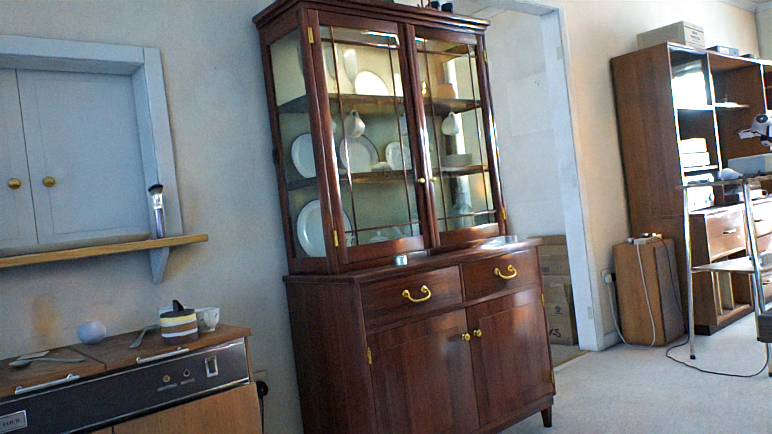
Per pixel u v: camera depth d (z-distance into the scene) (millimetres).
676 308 3512
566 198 3530
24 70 1796
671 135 3542
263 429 2052
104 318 1770
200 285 1966
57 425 1271
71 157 1861
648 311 3437
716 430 2214
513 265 2321
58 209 1827
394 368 1893
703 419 2328
